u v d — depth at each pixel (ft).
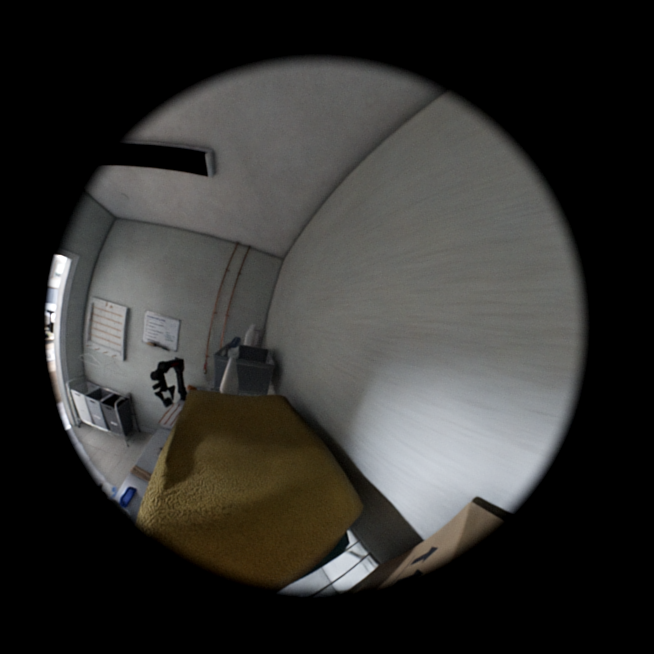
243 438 0.471
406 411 0.368
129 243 1.592
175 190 1.239
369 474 0.362
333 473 0.381
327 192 1.797
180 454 0.222
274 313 3.399
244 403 0.736
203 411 0.508
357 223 0.902
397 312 0.509
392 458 0.327
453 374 0.272
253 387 1.526
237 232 3.307
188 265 3.158
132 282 1.977
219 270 3.777
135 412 1.855
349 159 1.071
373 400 0.505
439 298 0.357
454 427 0.212
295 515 0.177
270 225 2.974
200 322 3.590
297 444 0.534
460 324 0.283
